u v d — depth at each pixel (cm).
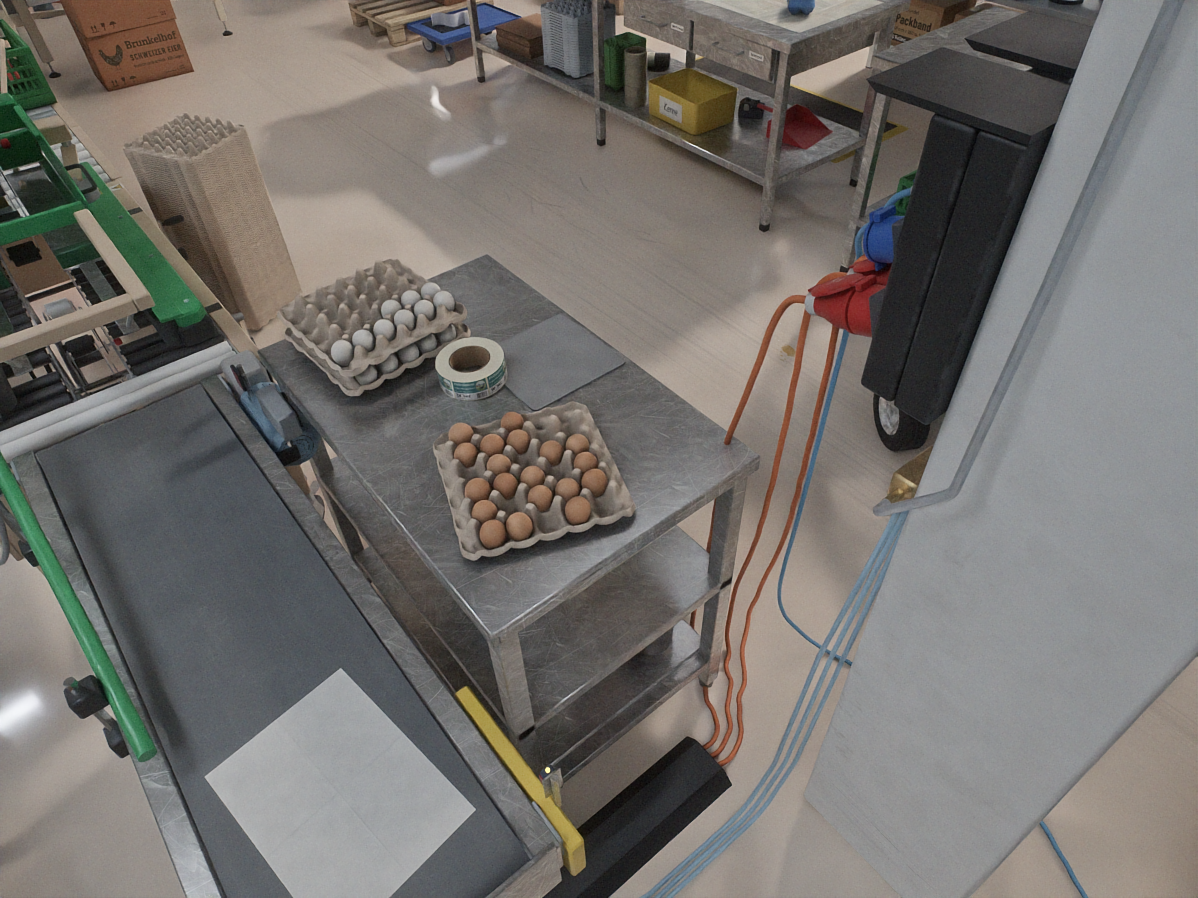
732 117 378.9
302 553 148.9
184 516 156.0
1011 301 85.2
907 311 92.9
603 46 387.0
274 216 303.1
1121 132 68.5
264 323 312.1
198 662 133.3
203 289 214.0
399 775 119.0
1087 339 80.6
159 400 189.8
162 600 142.2
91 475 164.5
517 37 444.2
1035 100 78.5
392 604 203.5
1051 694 106.8
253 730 124.6
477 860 110.5
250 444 170.2
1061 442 88.3
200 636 136.8
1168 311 73.6
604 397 156.6
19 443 172.0
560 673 154.4
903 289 91.9
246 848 112.4
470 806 115.6
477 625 123.4
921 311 92.1
